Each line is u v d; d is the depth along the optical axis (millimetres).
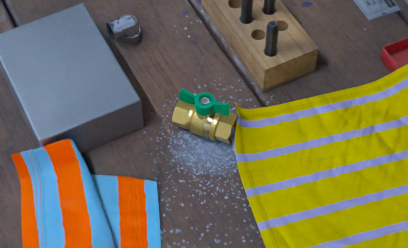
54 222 718
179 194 748
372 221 727
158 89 818
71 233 710
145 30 864
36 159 743
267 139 779
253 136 778
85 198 728
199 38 857
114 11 881
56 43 795
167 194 748
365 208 734
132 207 737
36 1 891
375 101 804
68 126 738
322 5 884
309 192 745
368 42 853
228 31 836
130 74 830
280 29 834
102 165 767
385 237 717
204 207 740
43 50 790
